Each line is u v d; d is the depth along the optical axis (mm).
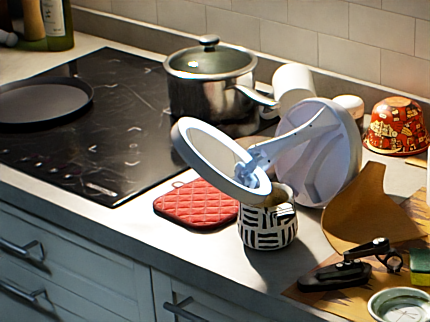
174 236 1730
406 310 1539
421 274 1598
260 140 1927
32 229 1955
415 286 1607
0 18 2518
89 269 1895
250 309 1628
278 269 1648
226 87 2037
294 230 1690
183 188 1843
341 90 2142
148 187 1860
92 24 2507
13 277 2056
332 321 1534
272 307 1595
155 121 2088
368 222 1759
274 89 2089
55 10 2381
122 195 1834
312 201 1782
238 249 1697
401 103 1977
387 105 1972
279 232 1667
